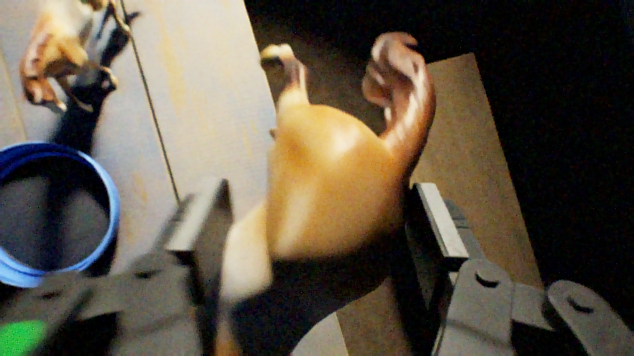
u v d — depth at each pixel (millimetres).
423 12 1318
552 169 1335
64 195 456
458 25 1329
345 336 1216
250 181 488
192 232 94
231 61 494
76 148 466
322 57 1264
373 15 1293
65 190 456
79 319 76
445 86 839
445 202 114
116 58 477
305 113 121
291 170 111
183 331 63
